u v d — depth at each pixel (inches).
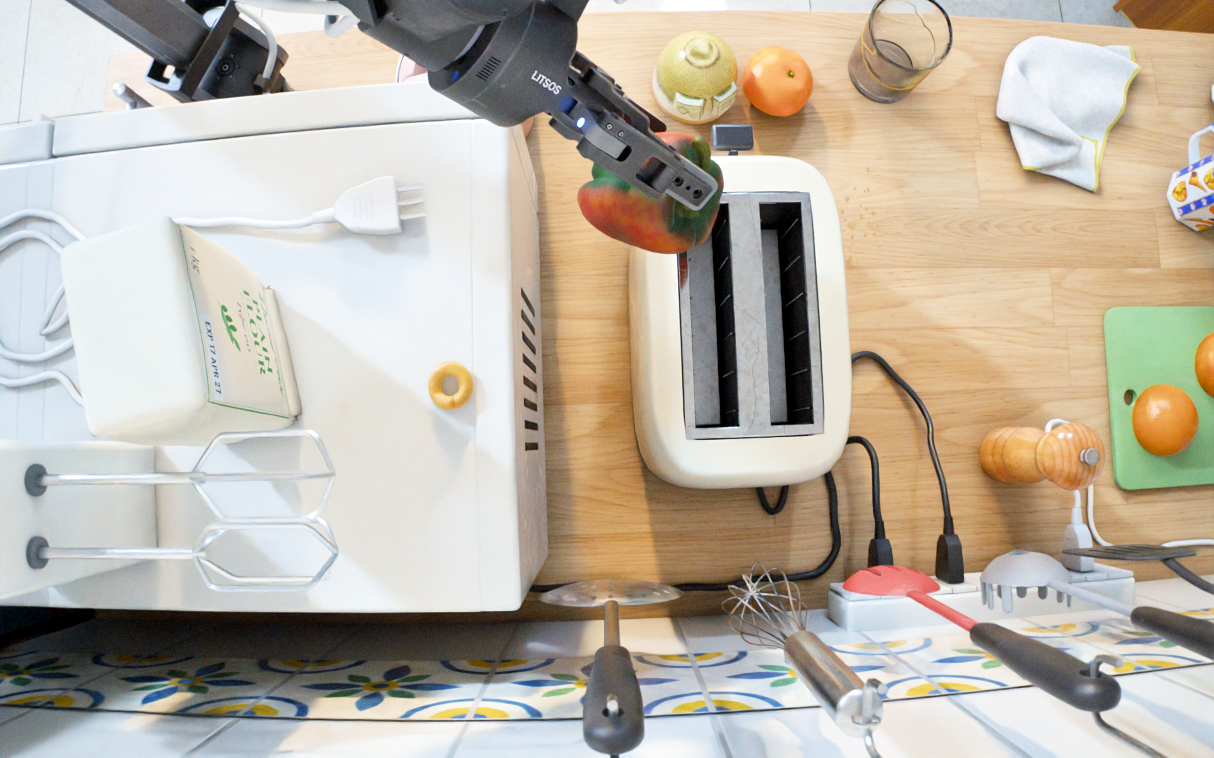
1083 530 28.49
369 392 21.34
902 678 21.34
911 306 32.17
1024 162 32.02
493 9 13.15
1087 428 26.19
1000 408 31.92
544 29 15.97
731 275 24.79
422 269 21.54
